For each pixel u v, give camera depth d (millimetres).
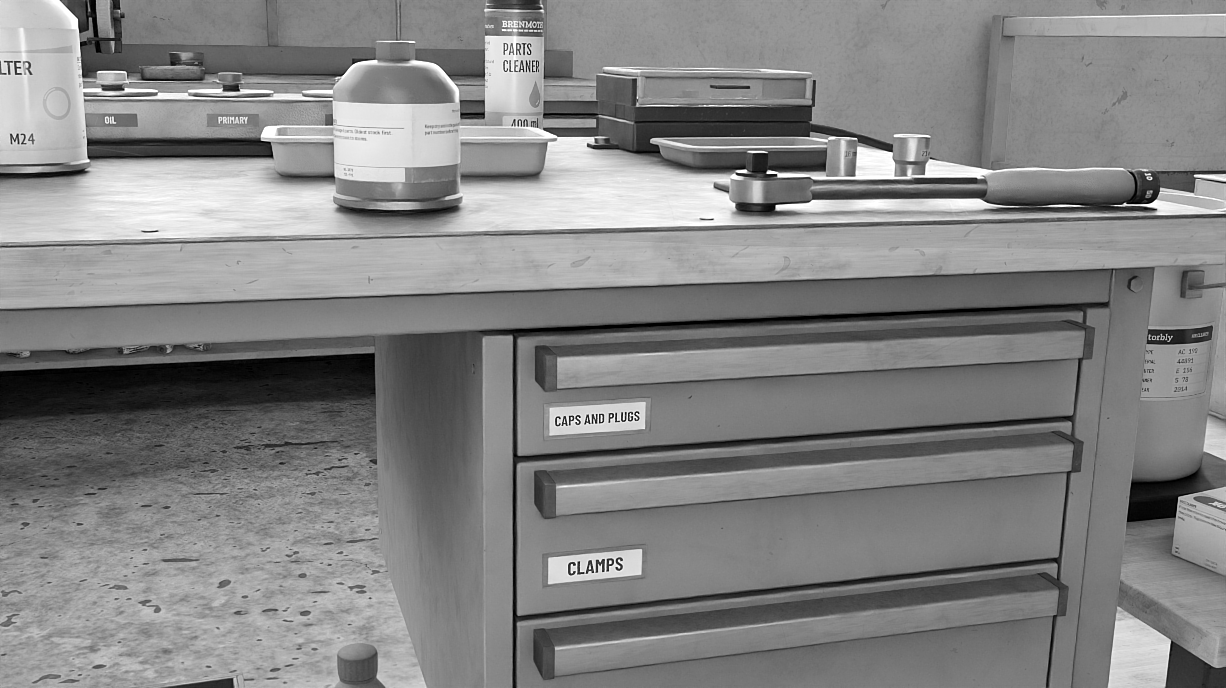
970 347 971
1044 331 988
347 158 907
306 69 3874
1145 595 1199
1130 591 1218
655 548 967
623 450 955
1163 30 3694
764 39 4321
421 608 1251
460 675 1049
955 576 1050
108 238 782
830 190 975
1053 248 967
